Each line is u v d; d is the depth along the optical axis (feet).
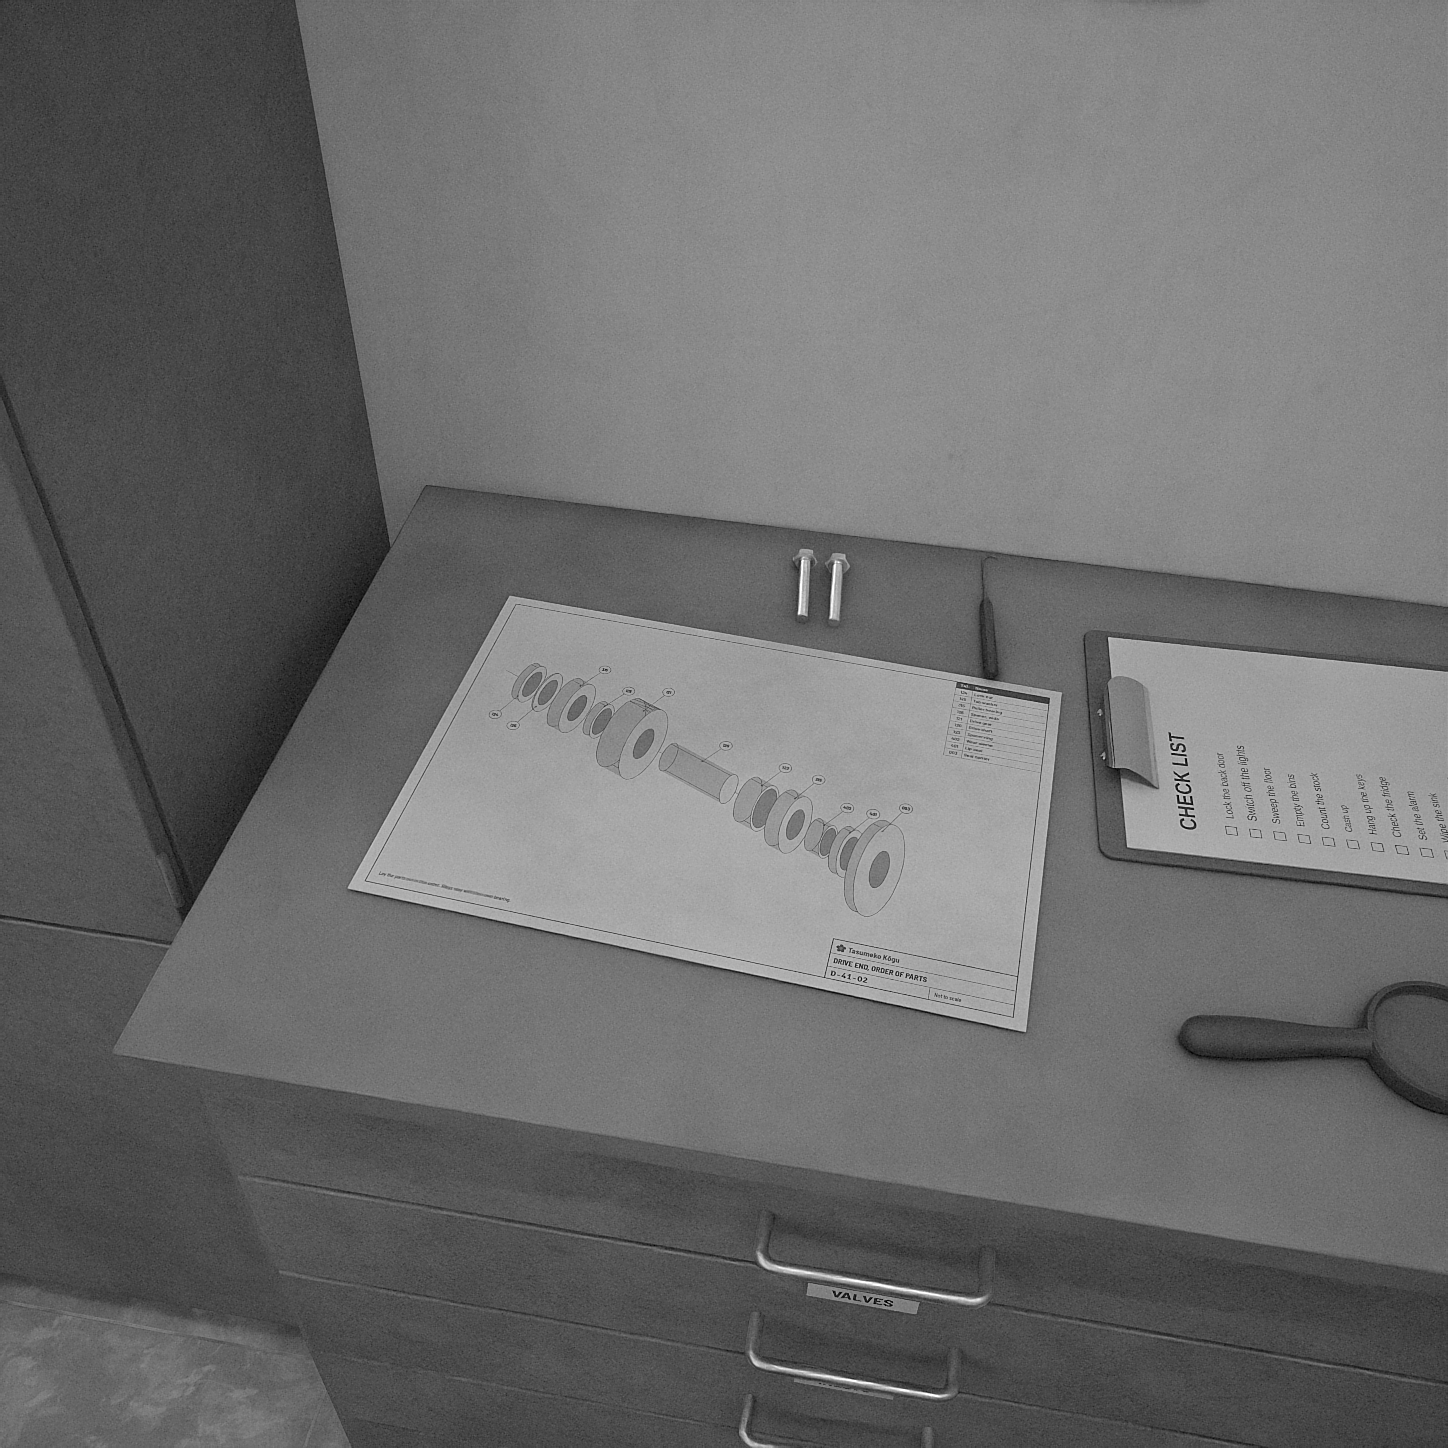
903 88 3.021
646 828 3.047
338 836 3.021
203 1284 4.595
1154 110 2.968
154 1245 4.442
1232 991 2.790
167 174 2.675
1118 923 2.904
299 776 3.142
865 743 3.246
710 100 3.106
